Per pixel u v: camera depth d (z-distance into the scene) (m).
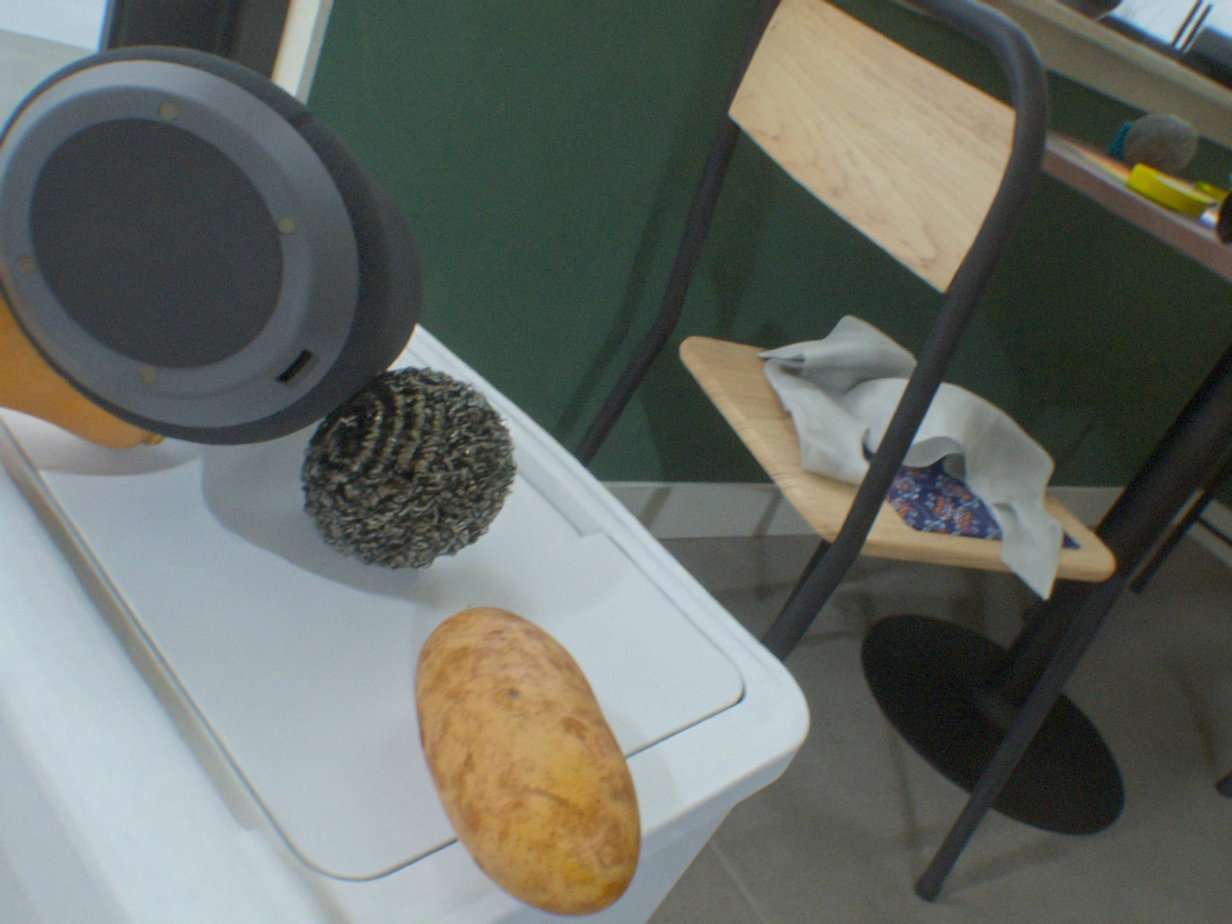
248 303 0.347
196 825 0.301
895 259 1.589
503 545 0.499
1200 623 2.251
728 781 0.422
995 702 1.592
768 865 1.209
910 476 1.043
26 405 0.410
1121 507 1.458
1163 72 1.558
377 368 0.428
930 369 0.777
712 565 1.685
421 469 0.403
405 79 1.061
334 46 1.008
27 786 0.314
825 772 1.380
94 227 0.341
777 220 1.423
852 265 1.550
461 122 1.117
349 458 0.419
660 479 1.620
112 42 1.037
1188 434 1.391
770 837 1.246
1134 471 2.435
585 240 1.286
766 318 1.526
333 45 1.007
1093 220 1.779
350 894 0.322
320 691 0.383
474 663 0.352
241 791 0.336
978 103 0.745
